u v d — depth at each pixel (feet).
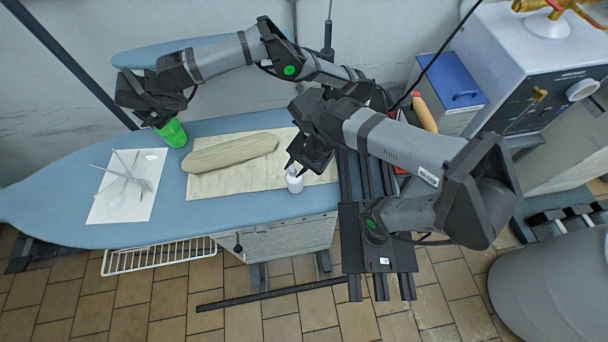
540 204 5.405
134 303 4.801
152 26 3.047
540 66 2.791
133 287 4.934
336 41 3.664
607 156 4.086
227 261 5.145
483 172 1.087
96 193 2.428
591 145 3.885
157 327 4.610
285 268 5.067
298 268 5.064
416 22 3.639
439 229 1.175
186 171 2.575
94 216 2.471
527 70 2.766
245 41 1.767
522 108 3.342
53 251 5.074
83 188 2.619
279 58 1.892
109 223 2.437
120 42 3.136
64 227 2.423
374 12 3.400
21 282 5.003
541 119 3.684
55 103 3.688
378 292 2.032
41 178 2.682
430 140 1.098
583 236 3.313
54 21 2.820
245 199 2.538
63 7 2.726
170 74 1.780
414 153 1.091
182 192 2.584
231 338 4.515
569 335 3.384
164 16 2.979
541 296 3.587
